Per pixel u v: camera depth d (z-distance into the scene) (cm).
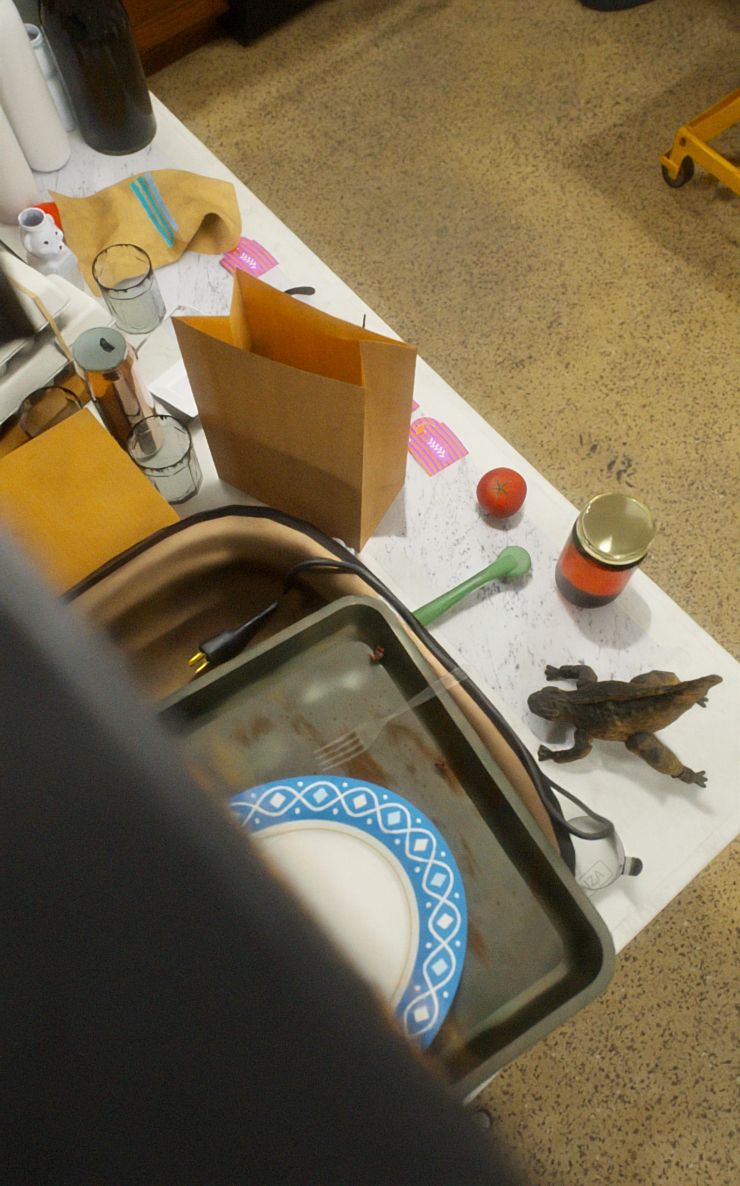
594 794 99.5
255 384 91.0
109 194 133.4
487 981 72.3
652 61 254.1
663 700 89.7
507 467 116.4
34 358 111.1
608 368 213.1
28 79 123.7
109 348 101.4
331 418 90.6
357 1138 6.0
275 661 82.2
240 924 6.5
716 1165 149.6
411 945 71.3
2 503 100.2
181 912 6.6
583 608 108.3
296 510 110.8
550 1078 153.9
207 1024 6.3
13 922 6.5
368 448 101.3
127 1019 6.3
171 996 6.3
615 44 256.8
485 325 218.1
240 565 90.5
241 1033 6.3
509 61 254.5
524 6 263.0
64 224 128.2
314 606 89.7
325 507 106.2
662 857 96.9
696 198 234.5
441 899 72.1
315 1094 6.1
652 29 258.9
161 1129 6.0
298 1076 6.2
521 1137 150.5
